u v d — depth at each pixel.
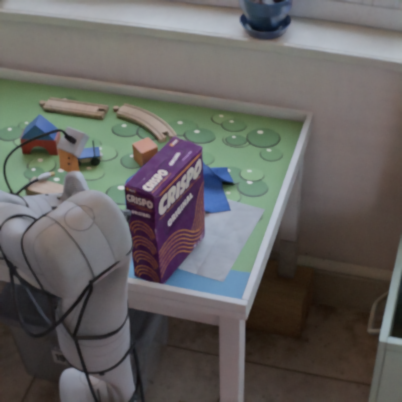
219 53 2.137
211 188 1.966
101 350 1.186
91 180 1.997
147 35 2.146
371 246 2.364
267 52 2.099
